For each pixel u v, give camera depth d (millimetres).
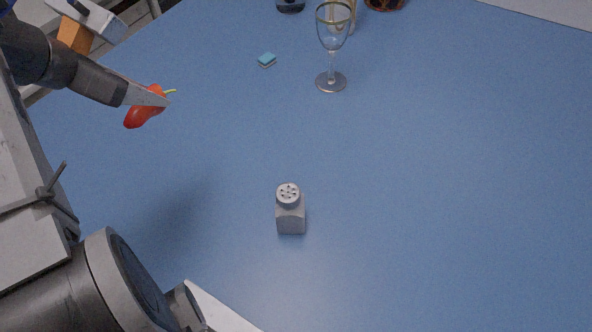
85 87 408
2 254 174
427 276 611
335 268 624
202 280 619
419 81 876
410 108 828
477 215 672
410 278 610
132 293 178
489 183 710
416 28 994
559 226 655
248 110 839
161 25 1036
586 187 699
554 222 660
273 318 581
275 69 916
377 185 715
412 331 564
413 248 640
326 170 738
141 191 723
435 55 928
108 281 173
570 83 858
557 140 764
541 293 590
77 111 853
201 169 749
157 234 669
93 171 754
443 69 898
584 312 572
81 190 728
